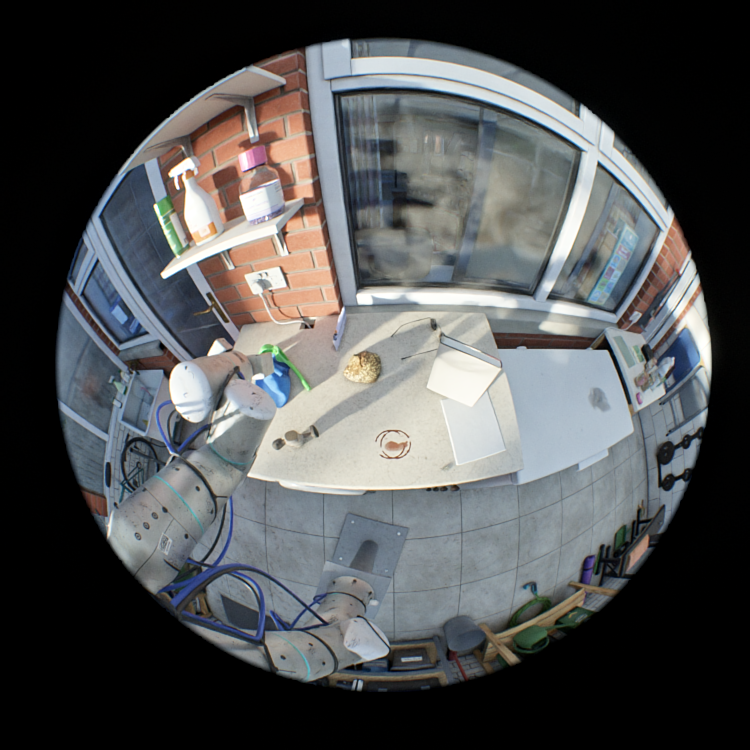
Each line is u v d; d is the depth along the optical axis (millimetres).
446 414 615
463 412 615
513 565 858
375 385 672
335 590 376
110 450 632
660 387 545
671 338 674
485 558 943
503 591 733
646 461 904
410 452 563
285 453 563
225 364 326
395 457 556
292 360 729
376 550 961
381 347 744
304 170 366
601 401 636
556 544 857
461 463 537
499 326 863
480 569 898
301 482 521
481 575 866
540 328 857
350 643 112
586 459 538
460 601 754
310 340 771
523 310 852
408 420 611
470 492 1234
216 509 189
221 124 151
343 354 734
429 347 739
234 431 276
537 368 748
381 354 730
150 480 120
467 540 1046
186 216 276
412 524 1148
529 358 774
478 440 568
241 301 730
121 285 465
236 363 367
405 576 932
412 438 584
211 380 266
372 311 850
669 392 713
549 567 745
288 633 88
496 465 524
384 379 682
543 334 922
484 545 1004
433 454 557
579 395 668
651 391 552
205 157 222
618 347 731
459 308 851
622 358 693
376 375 664
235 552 927
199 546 861
